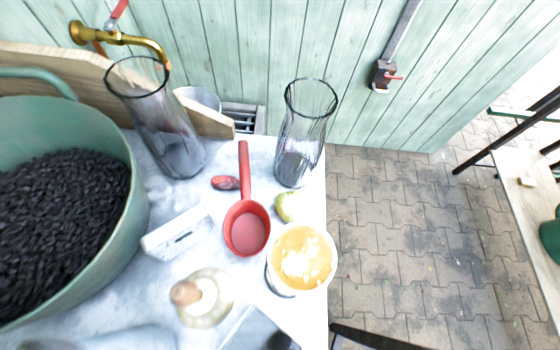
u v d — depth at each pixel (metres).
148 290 0.373
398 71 1.072
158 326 0.338
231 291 0.380
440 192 1.540
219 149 0.494
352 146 1.601
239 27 0.917
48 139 0.404
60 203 0.391
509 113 1.233
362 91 1.178
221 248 0.413
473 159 1.452
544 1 0.815
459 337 1.191
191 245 0.408
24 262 0.344
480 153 1.406
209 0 0.837
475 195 1.566
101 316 0.352
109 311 0.355
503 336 1.220
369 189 1.481
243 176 0.424
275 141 0.521
